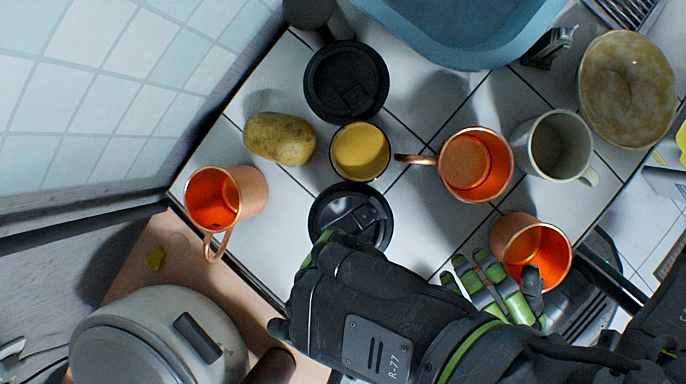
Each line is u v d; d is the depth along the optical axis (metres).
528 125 0.401
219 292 0.570
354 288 0.199
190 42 0.391
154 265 0.576
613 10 0.460
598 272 0.872
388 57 0.491
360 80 0.392
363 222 0.409
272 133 0.449
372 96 0.383
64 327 0.587
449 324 0.169
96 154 0.384
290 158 0.462
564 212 0.474
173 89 0.430
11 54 0.205
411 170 0.502
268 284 0.554
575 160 0.408
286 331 0.266
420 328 0.173
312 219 0.418
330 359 0.206
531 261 0.479
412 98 0.492
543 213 0.479
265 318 0.561
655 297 0.179
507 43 0.354
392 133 0.501
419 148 0.498
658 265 1.187
